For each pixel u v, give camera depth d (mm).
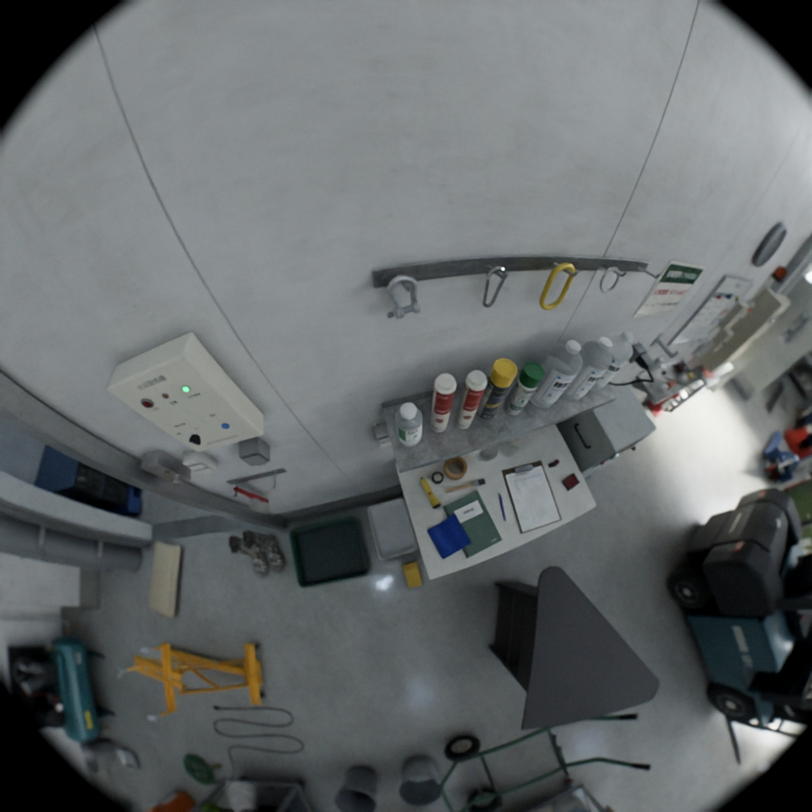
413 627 1465
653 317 905
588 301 703
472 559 1039
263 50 116
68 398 338
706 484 1926
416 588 1615
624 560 1640
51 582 704
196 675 1039
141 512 1683
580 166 338
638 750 673
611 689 682
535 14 113
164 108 117
